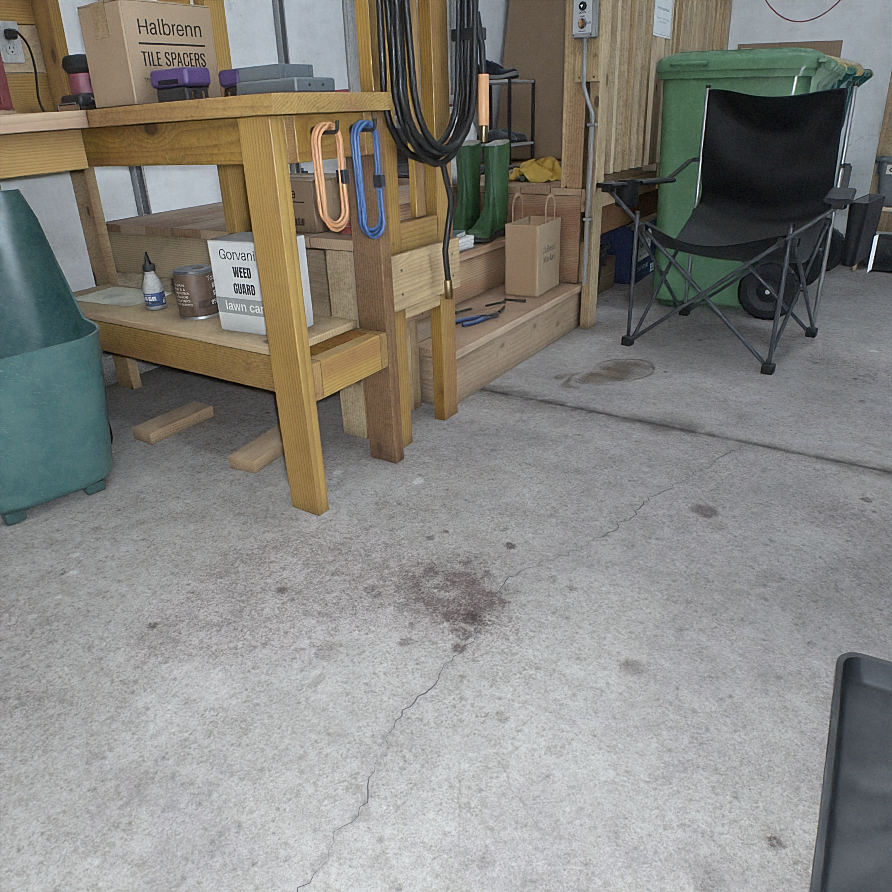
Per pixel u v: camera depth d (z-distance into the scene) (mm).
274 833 916
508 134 3907
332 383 1588
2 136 1429
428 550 1509
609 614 1298
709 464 1818
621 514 1613
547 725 1068
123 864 877
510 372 2496
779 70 2561
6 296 1792
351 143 1426
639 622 1274
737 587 1354
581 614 1301
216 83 1621
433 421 2129
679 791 952
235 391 2422
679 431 2006
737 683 1128
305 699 1133
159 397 2398
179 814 944
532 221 2835
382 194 1520
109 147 1611
